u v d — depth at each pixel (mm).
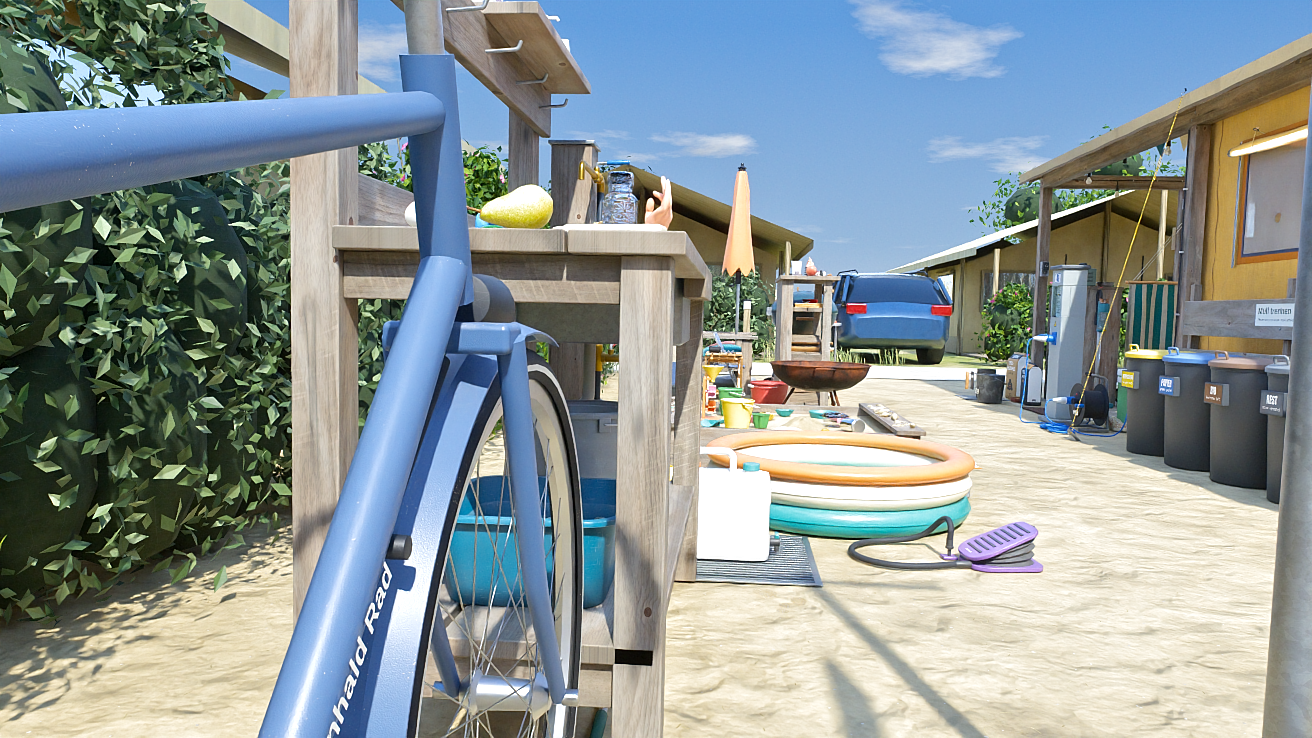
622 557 1245
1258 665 1957
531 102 2246
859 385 9660
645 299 1217
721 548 2638
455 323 674
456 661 1291
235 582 2365
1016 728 1631
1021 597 2389
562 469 1112
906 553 2818
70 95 1979
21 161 256
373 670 549
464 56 1701
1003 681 1837
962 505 3156
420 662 585
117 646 1903
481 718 1613
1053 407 6511
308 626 477
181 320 2236
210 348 2193
